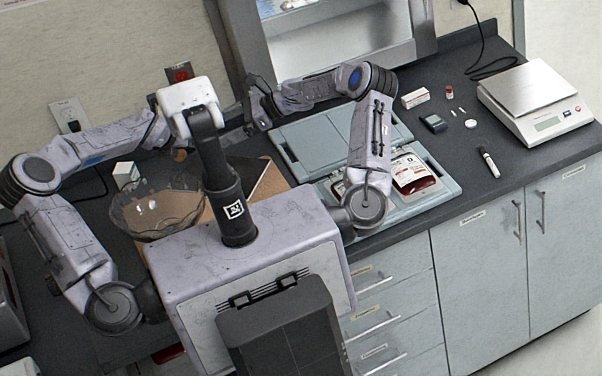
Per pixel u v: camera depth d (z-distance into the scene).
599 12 4.782
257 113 2.062
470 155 2.468
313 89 2.012
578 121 2.543
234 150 2.486
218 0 2.285
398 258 2.324
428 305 2.516
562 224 2.670
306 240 1.597
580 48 4.512
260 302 1.554
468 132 2.547
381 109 1.820
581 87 4.252
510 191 2.398
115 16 2.195
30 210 1.538
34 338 1.982
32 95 2.188
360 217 1.712
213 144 1.429
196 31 2.341
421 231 2.281
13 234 2.233
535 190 2.496
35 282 2.110
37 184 1.545
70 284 1.528
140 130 1.833
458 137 2.529
